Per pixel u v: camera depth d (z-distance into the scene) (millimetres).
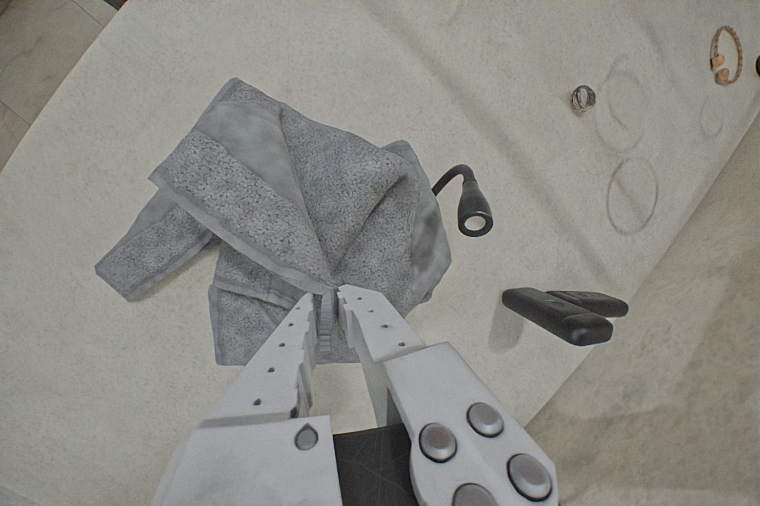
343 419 232
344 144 140
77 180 162
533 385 267
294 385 61
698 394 191
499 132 210
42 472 191
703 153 259
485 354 246
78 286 174
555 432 261
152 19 154
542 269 241
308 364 82
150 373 194
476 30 193
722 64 244
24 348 173
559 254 242
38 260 165
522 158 218
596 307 214
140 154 168
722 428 168
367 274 168
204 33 162
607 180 239
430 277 189
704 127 253
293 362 69
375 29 180
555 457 245
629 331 268
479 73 199
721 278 226
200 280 189
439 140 203
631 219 253
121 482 205
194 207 107
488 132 209
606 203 243
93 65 152
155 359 193
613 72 220
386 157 137
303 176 157
